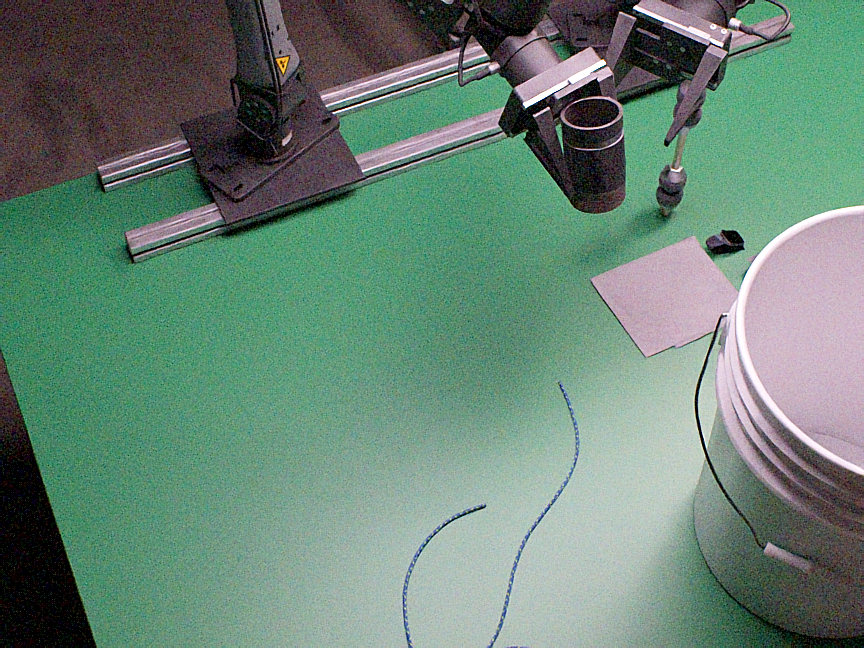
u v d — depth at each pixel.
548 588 1.412
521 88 1.283
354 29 3.047
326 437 1.518
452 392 1.553
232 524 1.454
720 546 1.365
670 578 1.419
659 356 1.583
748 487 1.237
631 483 1.485
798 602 1.320
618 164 1.301
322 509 1.465
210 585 1.413
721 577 1.401
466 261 1.665
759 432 1.165
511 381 1.562
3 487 2.365
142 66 2.976
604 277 1.644
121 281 1.645
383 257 1.668
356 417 1.533
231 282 1.645
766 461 1.178
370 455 1.504
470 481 1.486
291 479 1.487
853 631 1.362
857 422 1.495
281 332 1.602
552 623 1.390
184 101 2.914
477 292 1.637
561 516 1.461
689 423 1.530
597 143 1.276
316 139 1.721
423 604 1.401
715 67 1.305
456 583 1.415
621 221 1.703
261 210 1.664
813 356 1.420
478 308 1.623
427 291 1.638
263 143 1.669
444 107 1.818
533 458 1.503
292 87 1.606
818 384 1.462
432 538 1.445
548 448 1.510
